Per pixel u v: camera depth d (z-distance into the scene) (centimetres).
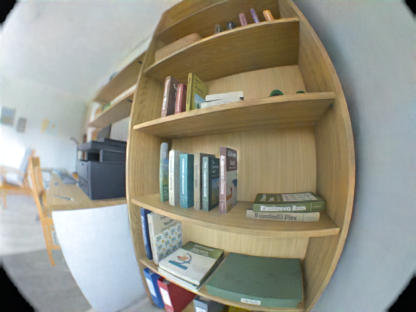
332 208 24.8
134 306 34.1
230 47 46.0
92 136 169.8
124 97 77.3
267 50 45.2
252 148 57.1
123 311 26.6
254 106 32.7
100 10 68.0
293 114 36.0
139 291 45.1
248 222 32.5
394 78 6.3
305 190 44.5
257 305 22.2
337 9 12.8
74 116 238.1
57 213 25.5
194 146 70.6
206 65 58.1
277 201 34.2
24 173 73.6
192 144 71.3
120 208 53.9
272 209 32.2
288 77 52.3
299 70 49.8
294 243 42.0
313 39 24.1
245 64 56.2
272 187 51.0
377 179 14.5
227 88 66.0
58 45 78.0
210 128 55.0
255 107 33.3
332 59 29.3
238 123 47.7
